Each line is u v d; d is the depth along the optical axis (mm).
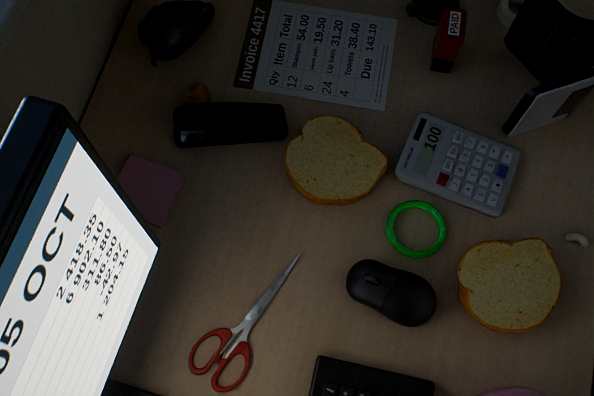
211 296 775
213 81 875
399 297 742
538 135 858
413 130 835
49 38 728
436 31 911
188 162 833
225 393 737
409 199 823
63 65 775
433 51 880
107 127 848
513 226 814
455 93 877
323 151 820
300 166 812
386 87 877
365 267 763
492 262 775
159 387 737
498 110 870
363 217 813
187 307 769
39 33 705
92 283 525
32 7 679
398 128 857
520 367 755
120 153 835
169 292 775
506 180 822
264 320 766
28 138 391
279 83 875
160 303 770
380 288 747
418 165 819
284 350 755
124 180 812
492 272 771
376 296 747
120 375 741
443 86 880
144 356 749
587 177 839
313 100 868
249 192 821
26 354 442
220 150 840
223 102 803
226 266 788
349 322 768
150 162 821
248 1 920
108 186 500
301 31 904
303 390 740
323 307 773
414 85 880
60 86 781
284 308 772
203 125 790
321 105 866
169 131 848
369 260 769
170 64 882
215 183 824
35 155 388
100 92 865
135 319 763
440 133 836
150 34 837
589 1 934
